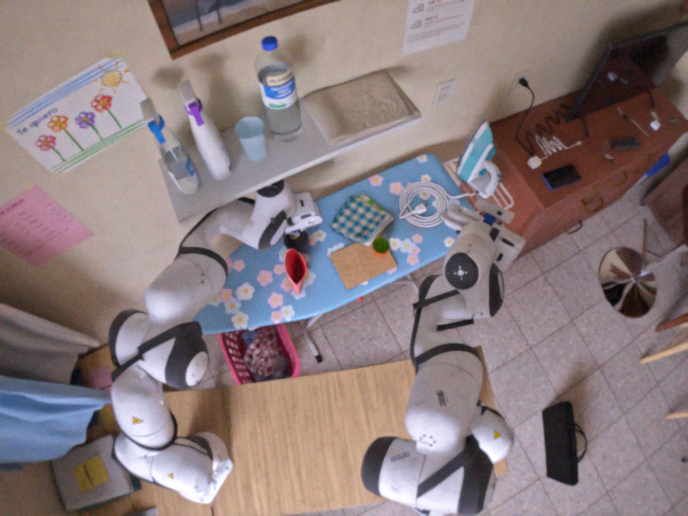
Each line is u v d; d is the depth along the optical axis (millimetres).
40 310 1233
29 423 922
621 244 2255
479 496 549
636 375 1962
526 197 1529
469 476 562
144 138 894
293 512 1138
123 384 718
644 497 1712
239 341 2107
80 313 1382
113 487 1341
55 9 536
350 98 1018
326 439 1221
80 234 1046
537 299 2150
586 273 2194
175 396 1274
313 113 995
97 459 1378
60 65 627
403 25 950
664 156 2211
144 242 1232
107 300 1404
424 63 1113
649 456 1790
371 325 2127
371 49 982
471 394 628
